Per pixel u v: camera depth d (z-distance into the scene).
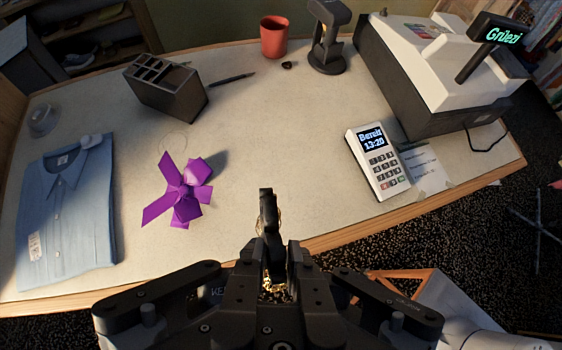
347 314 0.103
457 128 0.583
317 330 0.058
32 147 0.360
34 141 0.367
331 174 0.485
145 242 0.354
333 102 0.572
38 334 0.667
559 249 1.561
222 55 0.581
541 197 1.773
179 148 0.445
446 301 0.587
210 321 0.063
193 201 0.393
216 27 1.465
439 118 0.475
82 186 0.355
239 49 0.602
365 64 0.664
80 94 0.448
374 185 0.461
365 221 0.453
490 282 1.335
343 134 0.535
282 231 0.416
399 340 0.072
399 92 0.544
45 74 0.642
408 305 0.085
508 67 0.479
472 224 1.509
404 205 0.484
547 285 1.388
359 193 0.478
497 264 1.403
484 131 0.645
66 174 0.348
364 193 0.480
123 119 0.446
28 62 0.548
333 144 0.518
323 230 0.431
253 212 0.421
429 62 0.448
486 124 0.650
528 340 0.322
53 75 0.713
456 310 0.578
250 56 0.596
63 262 0.282
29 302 0.236
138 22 1.010
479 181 0.553
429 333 0.071
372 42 0.592
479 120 0.586
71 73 1.029
